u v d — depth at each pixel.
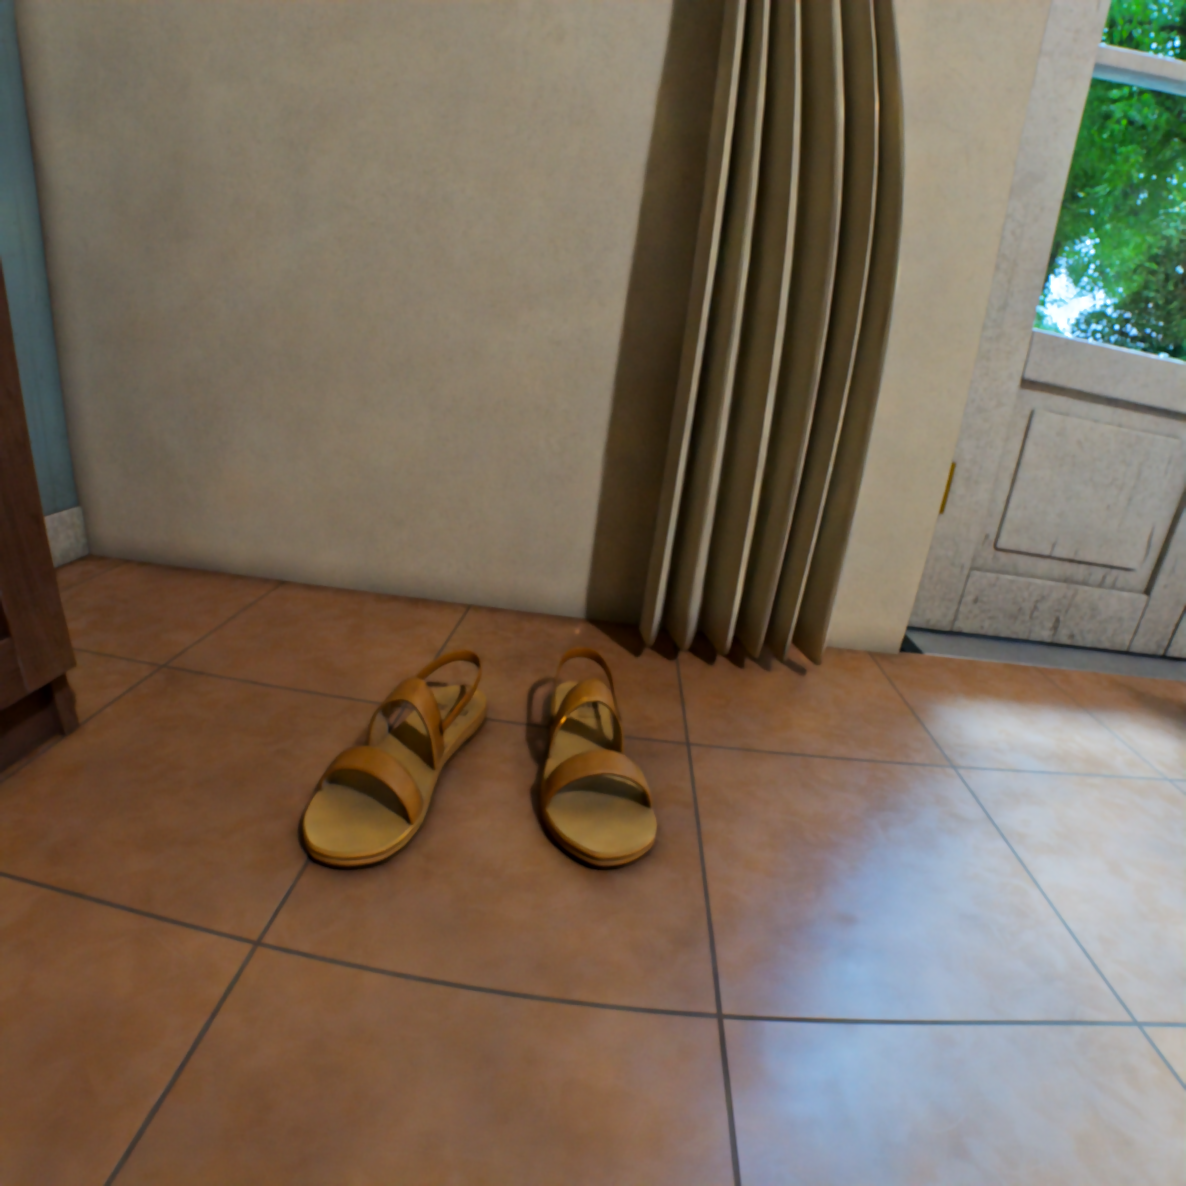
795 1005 0.349
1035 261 0.756
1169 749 0.668
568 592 0.880
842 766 0.603
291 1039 0.295
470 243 0.723
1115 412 0.832
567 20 0.622
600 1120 0.277
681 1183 0.251
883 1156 0.264
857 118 0.575
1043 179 0.717
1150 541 0.898
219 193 0.711
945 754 0.635
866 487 0.798
